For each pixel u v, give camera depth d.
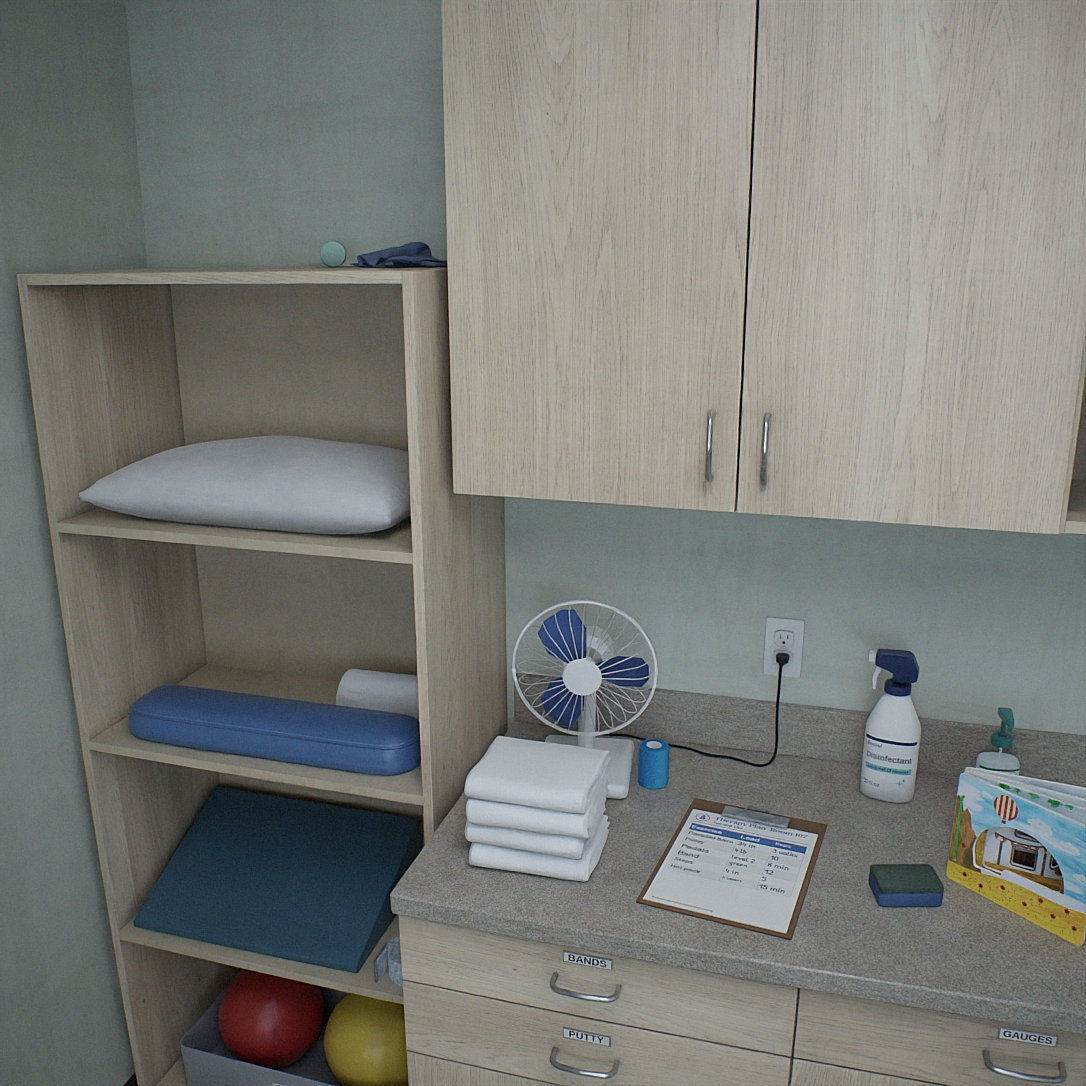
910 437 1.421
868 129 1.331
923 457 1.423
